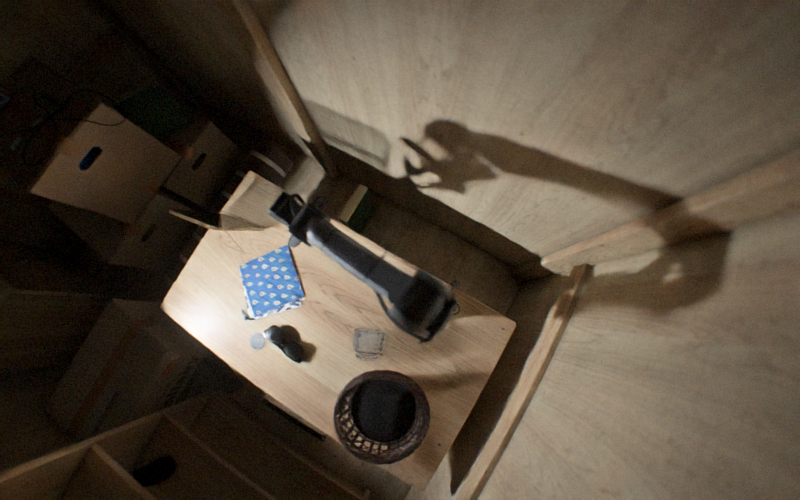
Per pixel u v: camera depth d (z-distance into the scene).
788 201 0.285
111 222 1.008
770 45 0.210
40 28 0.842
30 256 0.985
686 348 0.359
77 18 0.919
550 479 0.462
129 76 1.191
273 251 0.892
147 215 1.042
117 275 1.324
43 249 1.086
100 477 0.598
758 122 0.268
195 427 1.076
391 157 0.937
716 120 0.295
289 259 0.883
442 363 0.809
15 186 0.987
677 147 0.357
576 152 0.483
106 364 0.882
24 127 0.706
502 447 0.654
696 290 0.390
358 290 0.862
